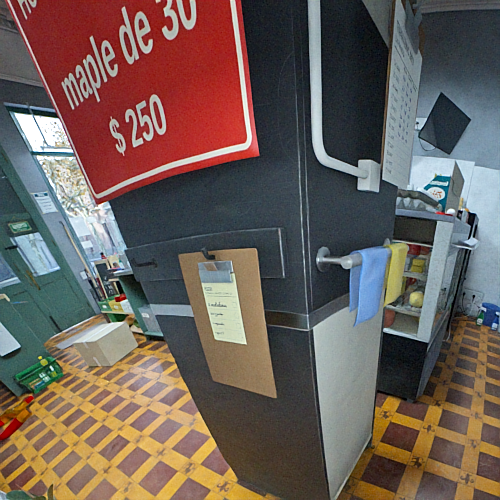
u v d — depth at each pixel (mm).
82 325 2990
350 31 182
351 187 382
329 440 828
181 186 306
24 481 1071
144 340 2396
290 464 924
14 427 1350
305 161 260
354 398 922
